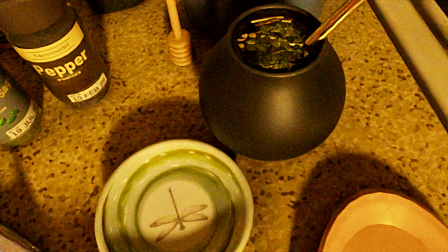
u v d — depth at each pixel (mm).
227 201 216
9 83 226
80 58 231
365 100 262
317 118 185
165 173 229
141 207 218
